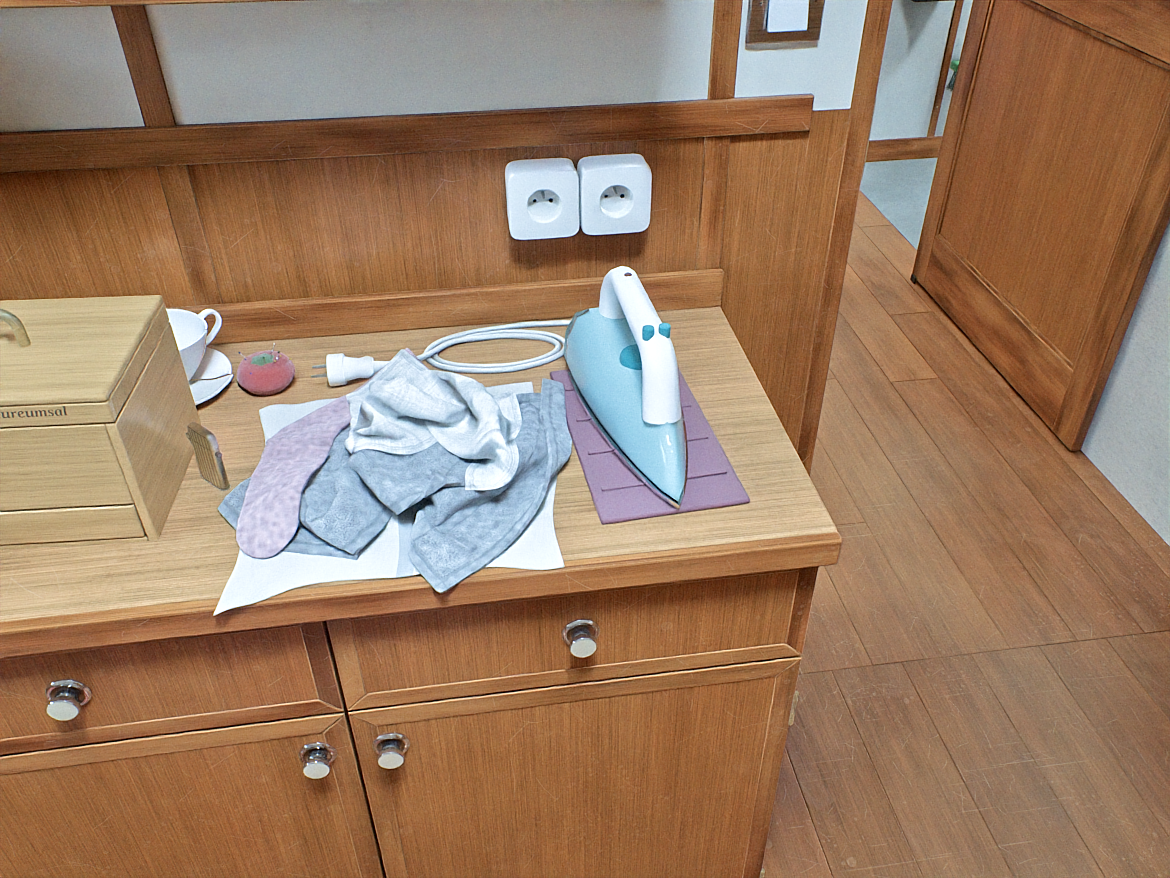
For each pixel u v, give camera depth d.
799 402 1.410
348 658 0.935
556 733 1.054
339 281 1.191
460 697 0.998
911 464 2.284
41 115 1.031
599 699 1.031
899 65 3.607
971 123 2.617
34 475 0.852
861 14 1.094
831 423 2.415
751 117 1.134
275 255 1.159
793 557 0.911
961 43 3.594
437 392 1.033
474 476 0.933
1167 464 2.044
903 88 3.662
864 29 1.104
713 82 1.109
